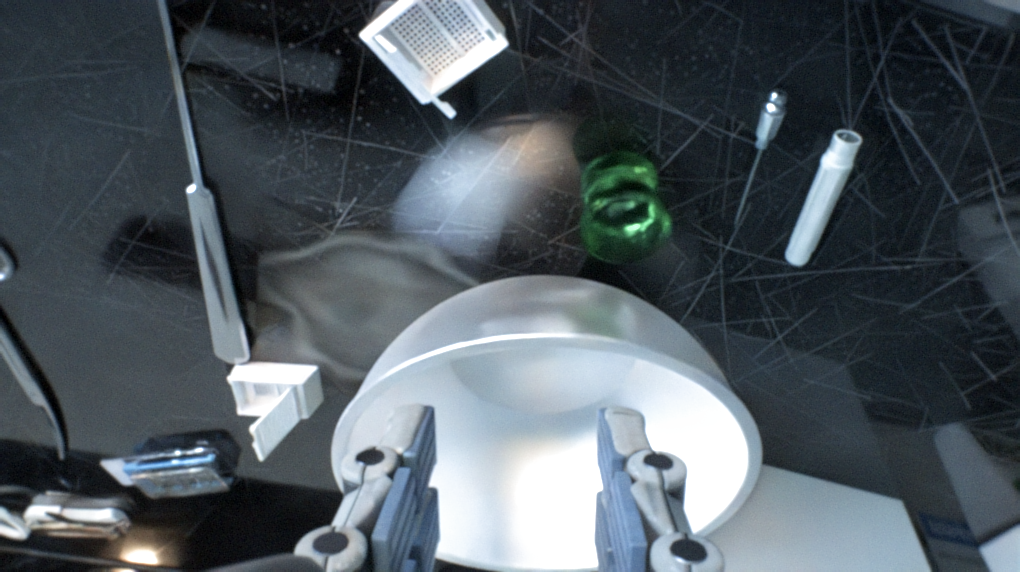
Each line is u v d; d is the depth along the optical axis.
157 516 0.464
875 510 0.412
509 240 0.296
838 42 0.234
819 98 0.248
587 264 0.304
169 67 0.247
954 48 0.235
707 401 0.310
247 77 0.248
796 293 0.312
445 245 0.299
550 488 0.367
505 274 0.309
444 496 0.353
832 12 0.228
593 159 0.268
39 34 0.240
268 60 0.244
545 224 0.289
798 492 0.398
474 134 0.262
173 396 0.375
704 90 0.247
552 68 0.243
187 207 0.288
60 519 0.448
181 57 0.244
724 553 0.351
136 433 0.399
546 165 0.270
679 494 0.177
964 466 0.400
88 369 0.361
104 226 0.296
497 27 0.227
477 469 0.364
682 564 0.145
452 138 0.263
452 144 0.265
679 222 0.287
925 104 0.249
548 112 0.255
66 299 0.327
